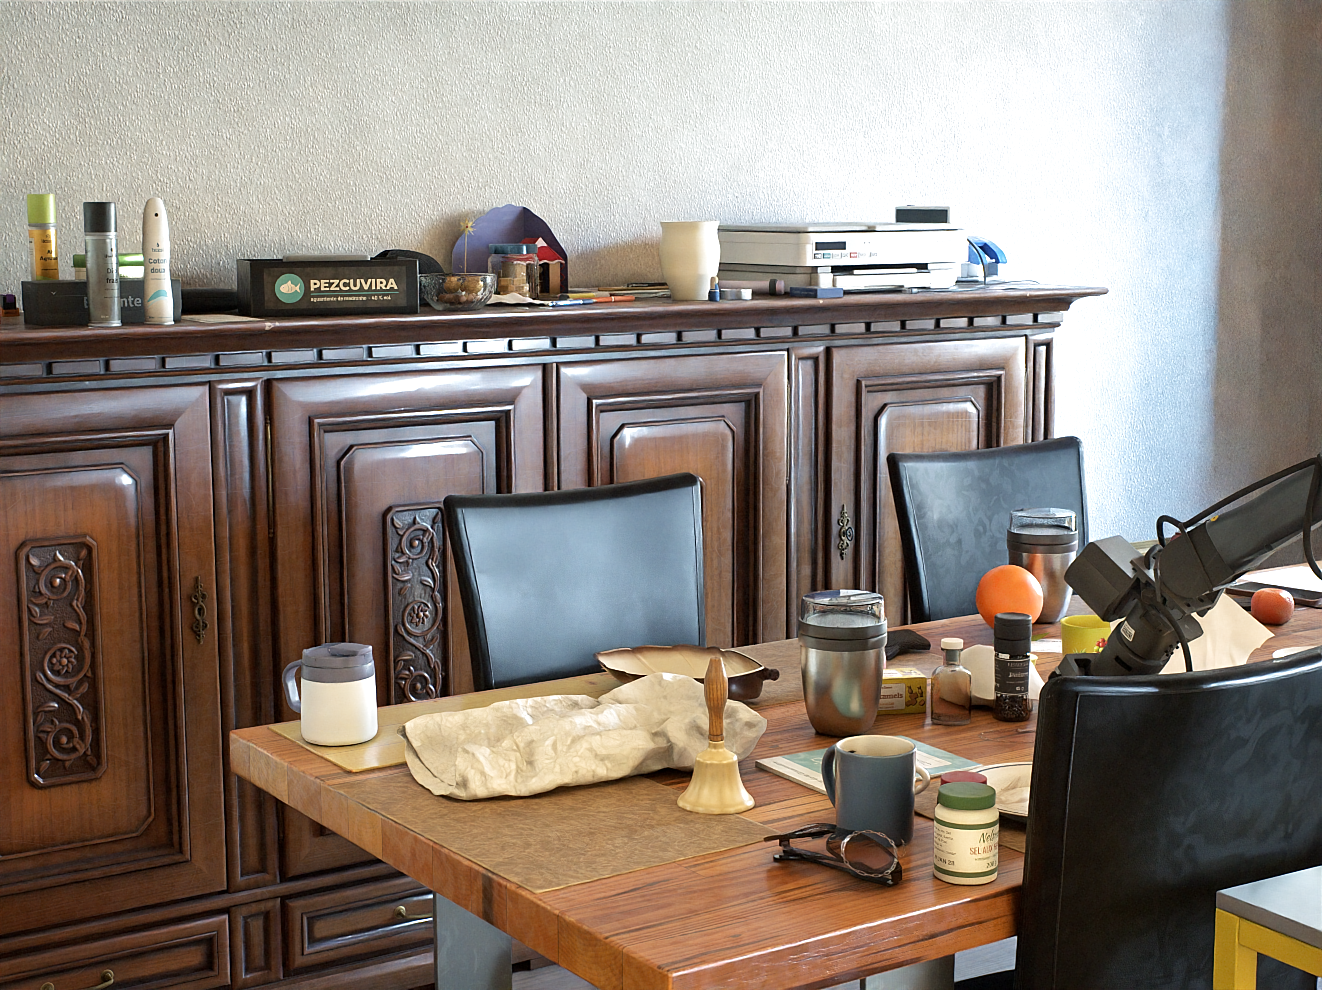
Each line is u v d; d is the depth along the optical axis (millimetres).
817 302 3868
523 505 3023
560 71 4093
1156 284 5108
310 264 3385
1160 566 1995
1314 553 5515
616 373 3718
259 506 3373
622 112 4184
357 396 3437
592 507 3089
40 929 3261
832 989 3675
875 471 4095
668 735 2295
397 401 3479
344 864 3531
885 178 4587
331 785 2279
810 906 1888
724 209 4354
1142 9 4967
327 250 3861
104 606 3241
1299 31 5288
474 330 3527
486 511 2978
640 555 3120
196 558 3313
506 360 3599
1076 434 5016
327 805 2286
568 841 2074
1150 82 5012
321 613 3439
